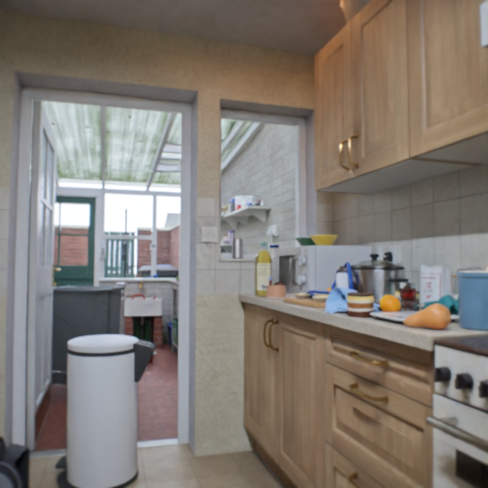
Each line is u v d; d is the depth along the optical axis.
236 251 2.618
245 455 2.496
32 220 2.542
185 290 2.697
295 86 2.745
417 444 1.138
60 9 2.280
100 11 2.304
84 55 2.392
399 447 1.202
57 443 2.622
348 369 1.466
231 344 2.559
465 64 1.333
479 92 1.281
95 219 5.935
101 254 5.864
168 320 6.106
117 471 2.095
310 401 1.733
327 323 1.543
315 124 2.308
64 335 3.516
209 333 2.525
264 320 2.251
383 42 1.742
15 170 2.390
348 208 2.598
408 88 1.595
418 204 2.010
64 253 9.512
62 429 2.850
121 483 2.107
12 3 2.219
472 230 1.706
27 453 1.537
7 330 2.262
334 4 2.237
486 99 1.262
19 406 2.406
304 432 1.778
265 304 2.144
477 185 1.685
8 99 2.273
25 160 2.469
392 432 1.234
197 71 2.570
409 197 2.072
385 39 1.729
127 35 2.462
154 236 6.116
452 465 0.967
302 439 1.794
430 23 1.483
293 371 1.895
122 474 2.113
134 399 2.207
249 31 2.509
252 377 2.417
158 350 5.577
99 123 4.135
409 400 1.167
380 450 1.289
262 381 2.263
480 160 1.603
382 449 1.278
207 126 2.573
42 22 2.336
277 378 2.065
